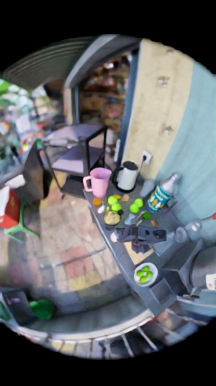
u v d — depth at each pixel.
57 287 0.722
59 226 1.255
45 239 1.105
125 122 0.957
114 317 0.358
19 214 0.858
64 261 0.969
